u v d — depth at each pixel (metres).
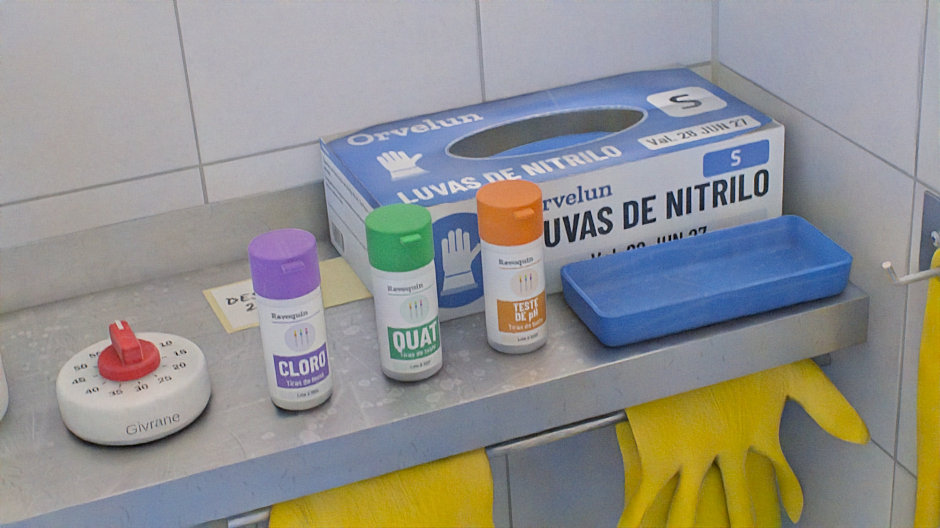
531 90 0.970
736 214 0.899
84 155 0.883
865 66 0.849
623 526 0.865
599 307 0.851
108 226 0.901
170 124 0.893
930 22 0.786
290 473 0.760
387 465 0.779
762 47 0.949
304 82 0.912
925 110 0.806
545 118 0.971
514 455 1.082
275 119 0.915
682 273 0.878
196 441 0.764
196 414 0.776
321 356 0.776
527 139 0.972
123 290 0.914
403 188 0.845
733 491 0.883
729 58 0.992
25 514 0.719
